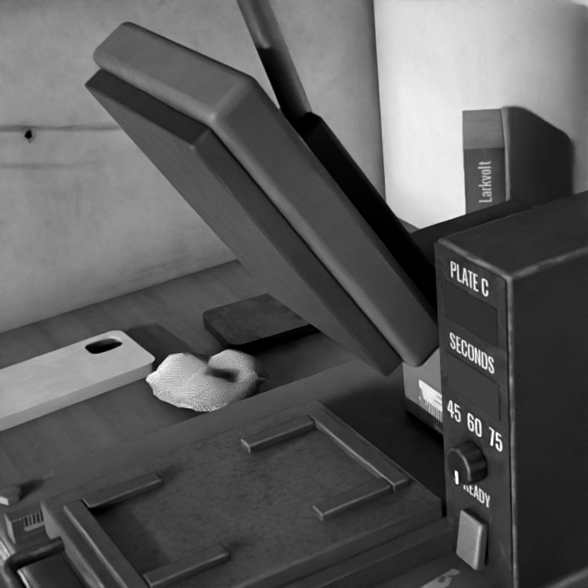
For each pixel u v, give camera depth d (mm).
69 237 1197
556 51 1049
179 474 842
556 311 682
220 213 732
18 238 1173
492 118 1066
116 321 1188
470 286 688
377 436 912
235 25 1206
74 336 1168
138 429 1017
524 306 669
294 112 731
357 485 814
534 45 1071
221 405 1010
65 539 797
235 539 776
